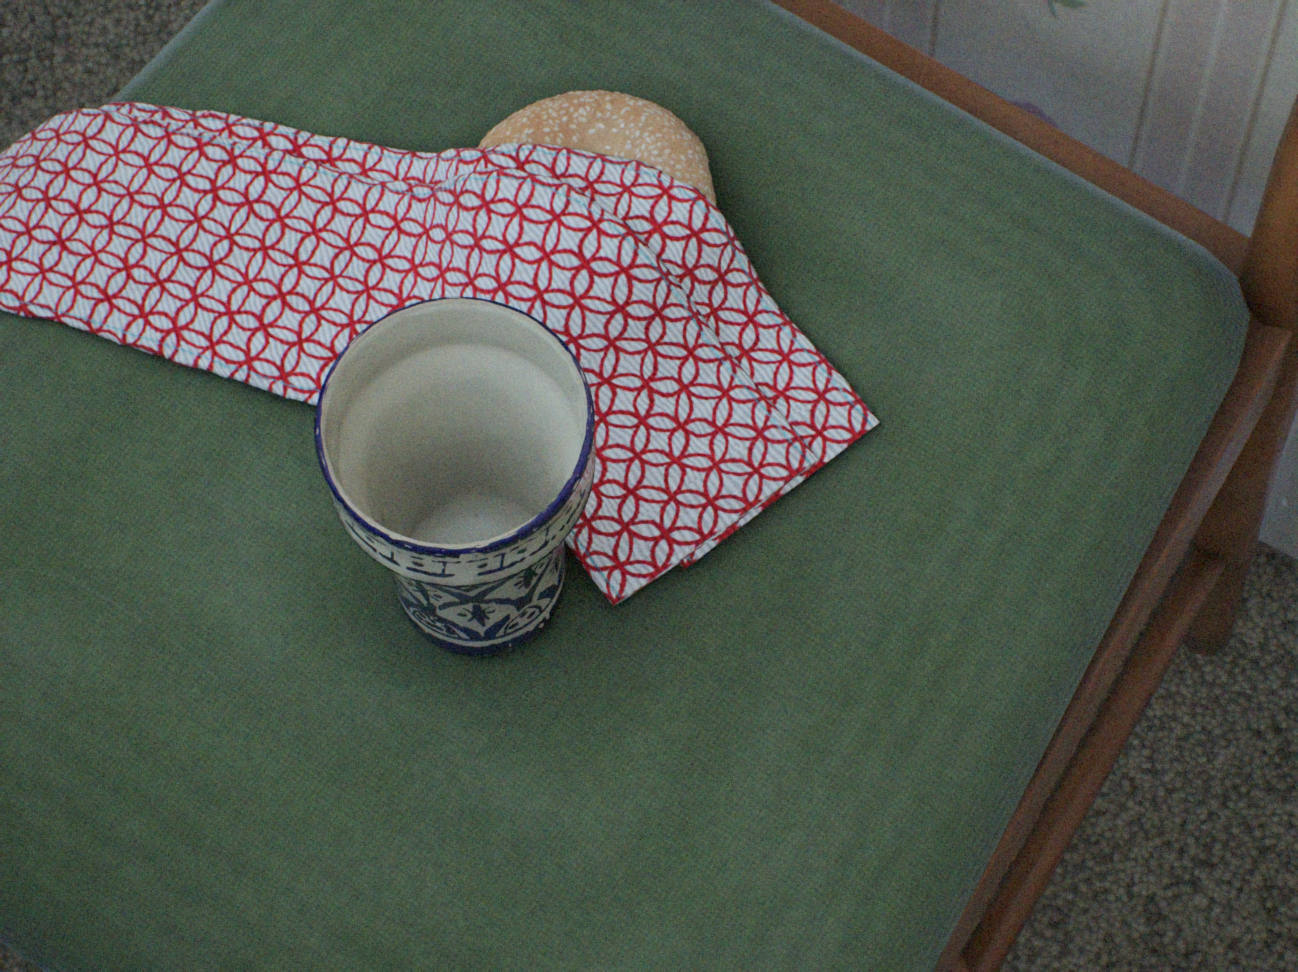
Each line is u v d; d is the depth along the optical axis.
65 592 1.151
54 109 1.753
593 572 1.146
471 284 1.166
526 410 1.085
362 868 1.113
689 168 1.175
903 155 1.208
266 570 1.155
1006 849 1.177
